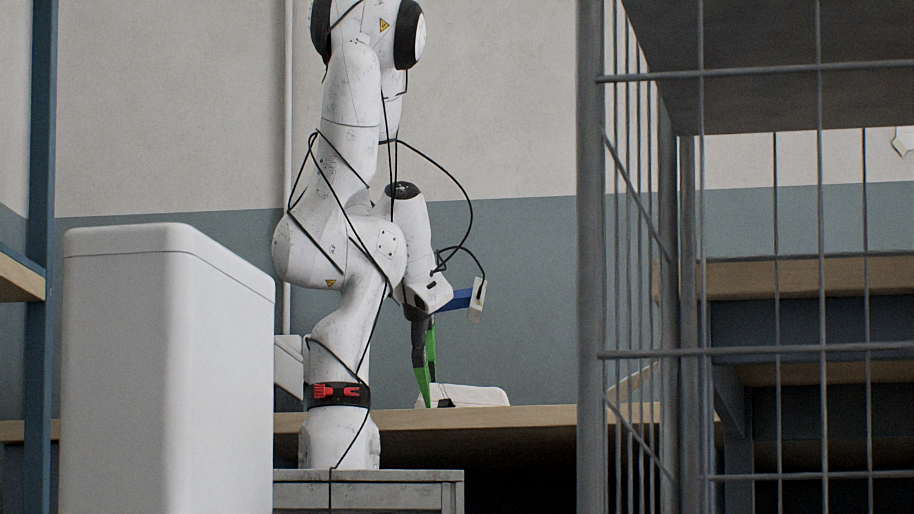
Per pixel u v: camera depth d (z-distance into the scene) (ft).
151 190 20.690
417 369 17.779
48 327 15.247
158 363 10.674
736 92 10.173
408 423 17.547
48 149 15.337
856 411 13.074
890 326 10.969
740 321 11.087
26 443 15.146
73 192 20.808
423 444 18.173
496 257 20.114
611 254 19.952
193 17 20.798
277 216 20.474
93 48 20.922
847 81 10.024
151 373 10.676
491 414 17.450
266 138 20.567
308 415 16.596
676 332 10.749
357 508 15.895
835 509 19.238
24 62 20.901
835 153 19.730
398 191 17.526
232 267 11.224
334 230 16.615
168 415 10.641
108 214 20.732
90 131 20.843
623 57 20.118
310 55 20.582
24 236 20.809
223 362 11.088
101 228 10.810
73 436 10.728
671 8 9.155
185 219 20.610
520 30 20.293
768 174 19.804
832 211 19.682
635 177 19.989
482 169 20.217
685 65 9.823
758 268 10.968
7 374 20.368
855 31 9.410
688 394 10.688
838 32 9.422
